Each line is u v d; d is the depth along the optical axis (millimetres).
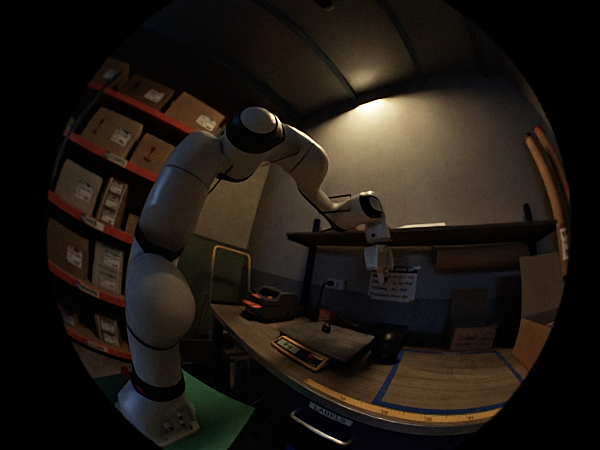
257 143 239
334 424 173
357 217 489
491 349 199
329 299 1091
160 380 101
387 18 445
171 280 137
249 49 1022
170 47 561
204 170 227
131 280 105
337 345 446
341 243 1072
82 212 277
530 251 256
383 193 1073
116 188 554
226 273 1776
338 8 471
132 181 878
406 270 822
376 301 881
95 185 379
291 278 1381
